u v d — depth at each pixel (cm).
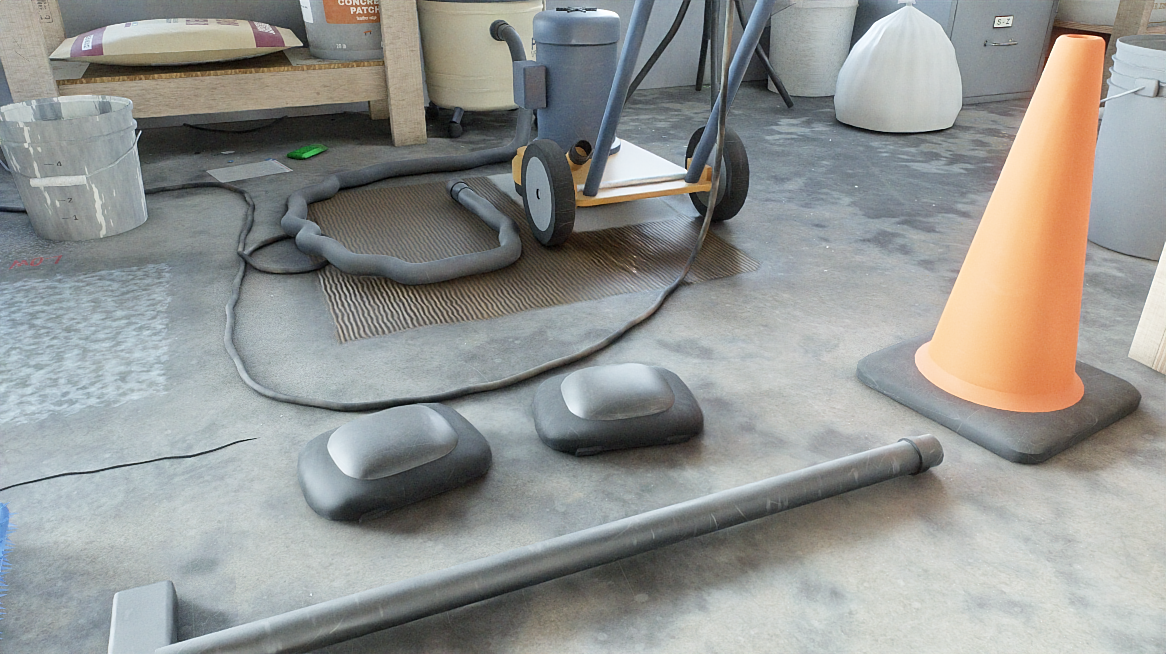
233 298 137.2
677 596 79.4
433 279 144.0
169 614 73.6
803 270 151.6
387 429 93.6
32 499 92.0
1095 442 102.8
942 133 245.7
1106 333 129.4
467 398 111.4
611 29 173.7
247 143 231.8
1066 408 104.0
